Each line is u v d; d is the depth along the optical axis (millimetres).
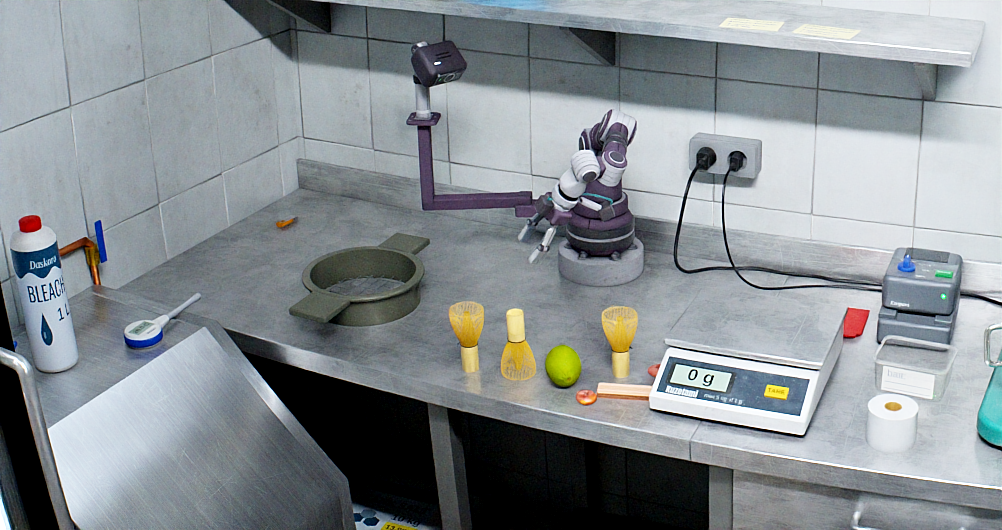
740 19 1968
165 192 2020
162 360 1599
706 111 2225
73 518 1294
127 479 1409
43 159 1692
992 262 2156
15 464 1018
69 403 1432
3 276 1599
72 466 1346
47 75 1693
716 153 2191
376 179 2412
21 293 1466
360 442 2618
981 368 1888
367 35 2364
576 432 1674
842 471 1589
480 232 2322
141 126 1944
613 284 2123
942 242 2178
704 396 1684
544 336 1909
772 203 2235
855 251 2202
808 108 2179
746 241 2246
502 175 2356
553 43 2265
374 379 1743
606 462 2458
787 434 1663
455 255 2200
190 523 1449
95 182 1824
